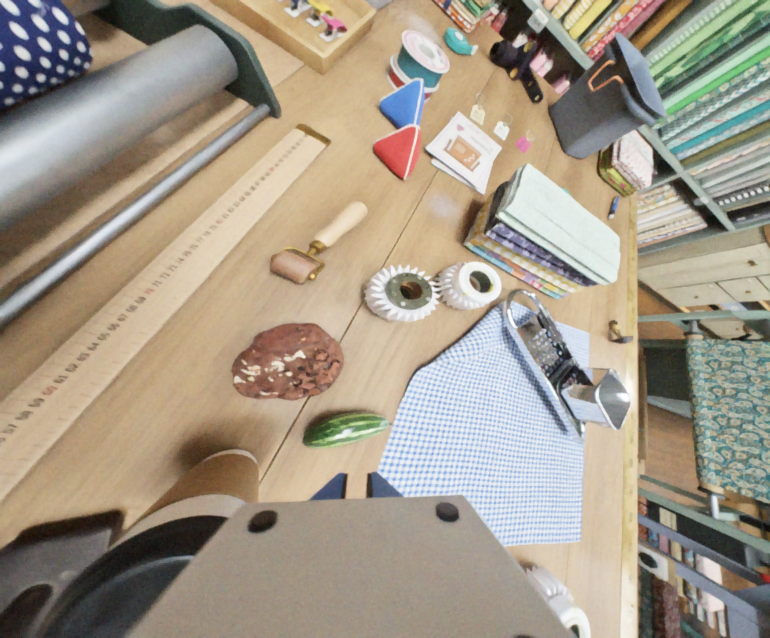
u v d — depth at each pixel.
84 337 0.157
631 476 0.385
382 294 0.217
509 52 0.466
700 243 1.943
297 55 0.281
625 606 0.317
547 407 0.337
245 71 0.215
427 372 0.264
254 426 0.190
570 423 0.310
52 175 0.141
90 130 0.148
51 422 0.143
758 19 0.896
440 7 0.449
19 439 0.137
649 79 0.465
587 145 0.516
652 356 1.783
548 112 0.551
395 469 0.228
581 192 0.534
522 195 0.258
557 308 0.399
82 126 0.145
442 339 0.286
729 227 1.690
